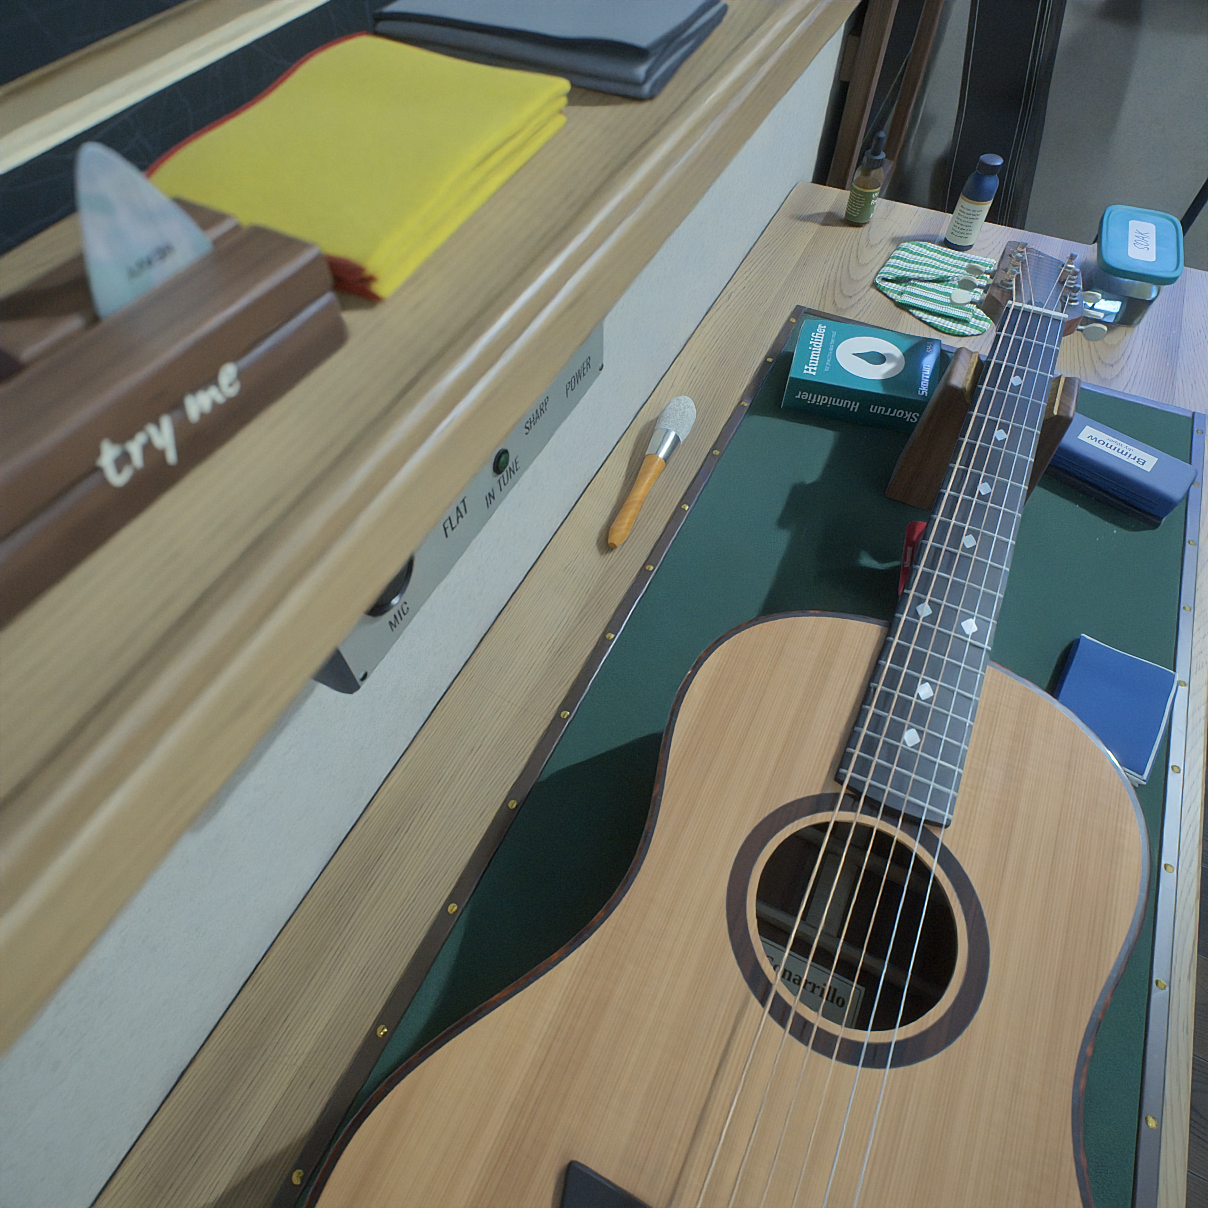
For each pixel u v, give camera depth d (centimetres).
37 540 11.2
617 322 59.5
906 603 43.6
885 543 61.9
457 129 17.6
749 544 62.0
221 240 14.1
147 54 20.5
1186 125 174.7
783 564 60.8
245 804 38.1
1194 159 178.6
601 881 46.8
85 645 11.3
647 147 18.3
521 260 17.0
